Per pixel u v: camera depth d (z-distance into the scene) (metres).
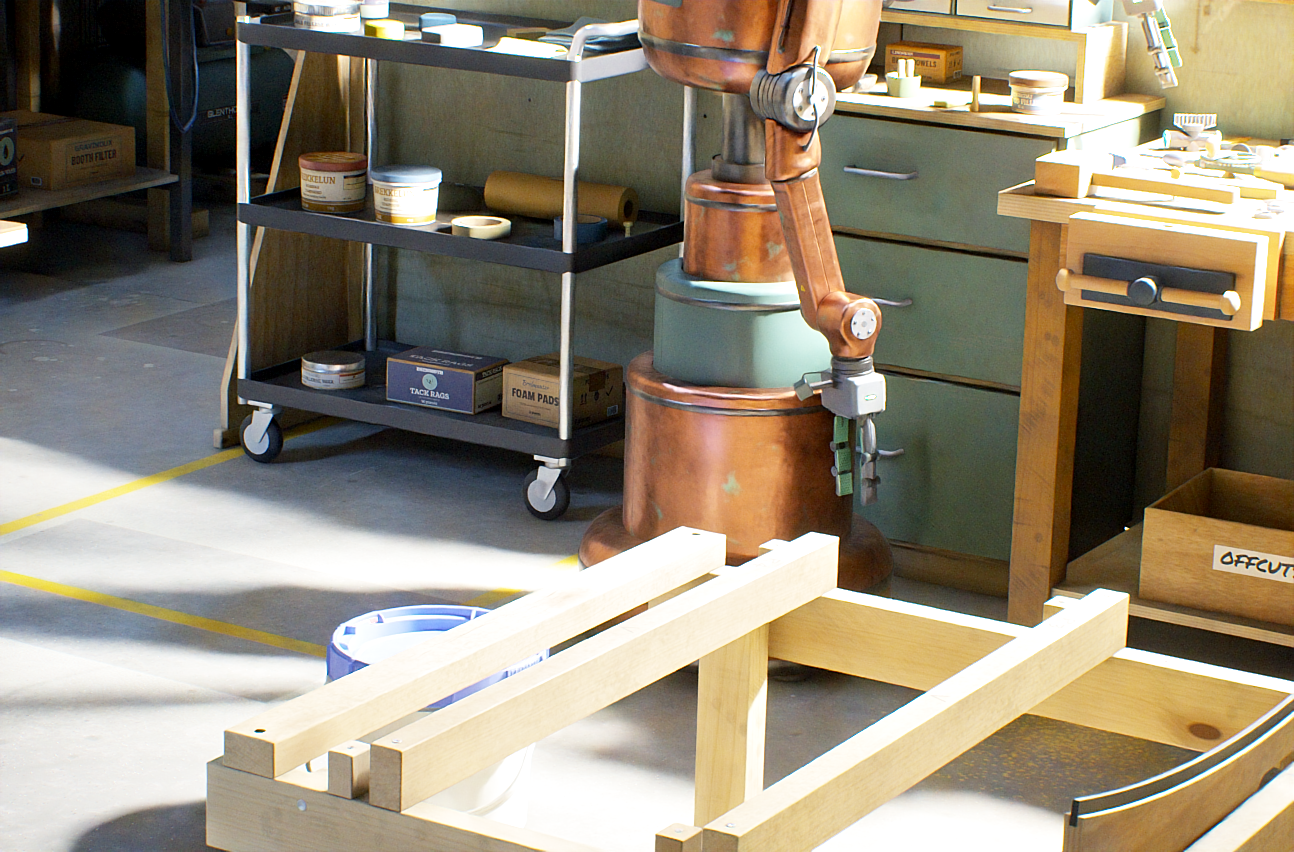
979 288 5.465
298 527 5.906
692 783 4.698
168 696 4.994
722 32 4.909
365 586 5.571
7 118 7.755
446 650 3.425
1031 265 5.029
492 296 6.516
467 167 6.485
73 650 5.194
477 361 6.199
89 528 5.860
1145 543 5.069
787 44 4.795
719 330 5.072
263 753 3.147
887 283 5.556
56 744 4.775
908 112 5.456
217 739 4.816
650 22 5.021
